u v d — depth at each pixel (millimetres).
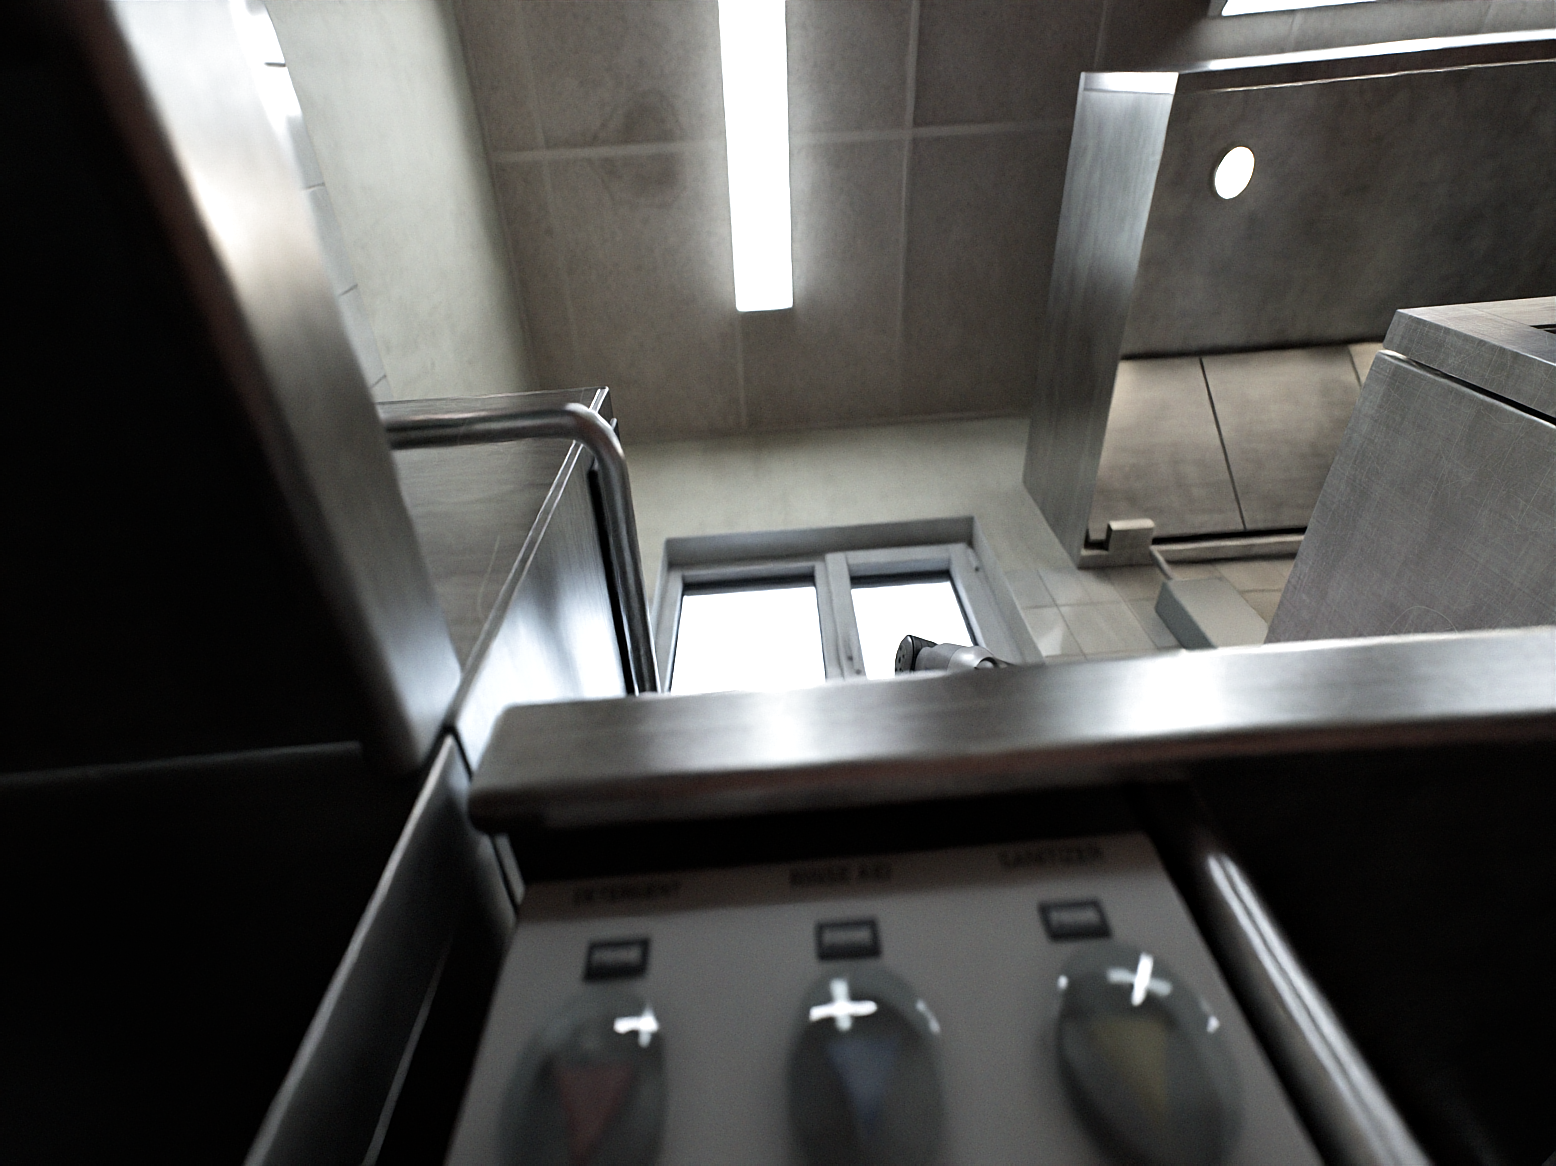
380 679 304
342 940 279
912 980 309
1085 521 1646
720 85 1914
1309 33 1948
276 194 250
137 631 323
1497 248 1799
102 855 317
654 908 341
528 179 2001
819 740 360
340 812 327
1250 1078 277
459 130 1803
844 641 1621
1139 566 1707
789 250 2080
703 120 1956
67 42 192
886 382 2347
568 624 582
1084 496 1646
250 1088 240
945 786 350
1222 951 324
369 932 286
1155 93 1289
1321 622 983
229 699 344
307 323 263
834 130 1985
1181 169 1663
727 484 2134
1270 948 311
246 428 244
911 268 2178
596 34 1849
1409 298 1845
